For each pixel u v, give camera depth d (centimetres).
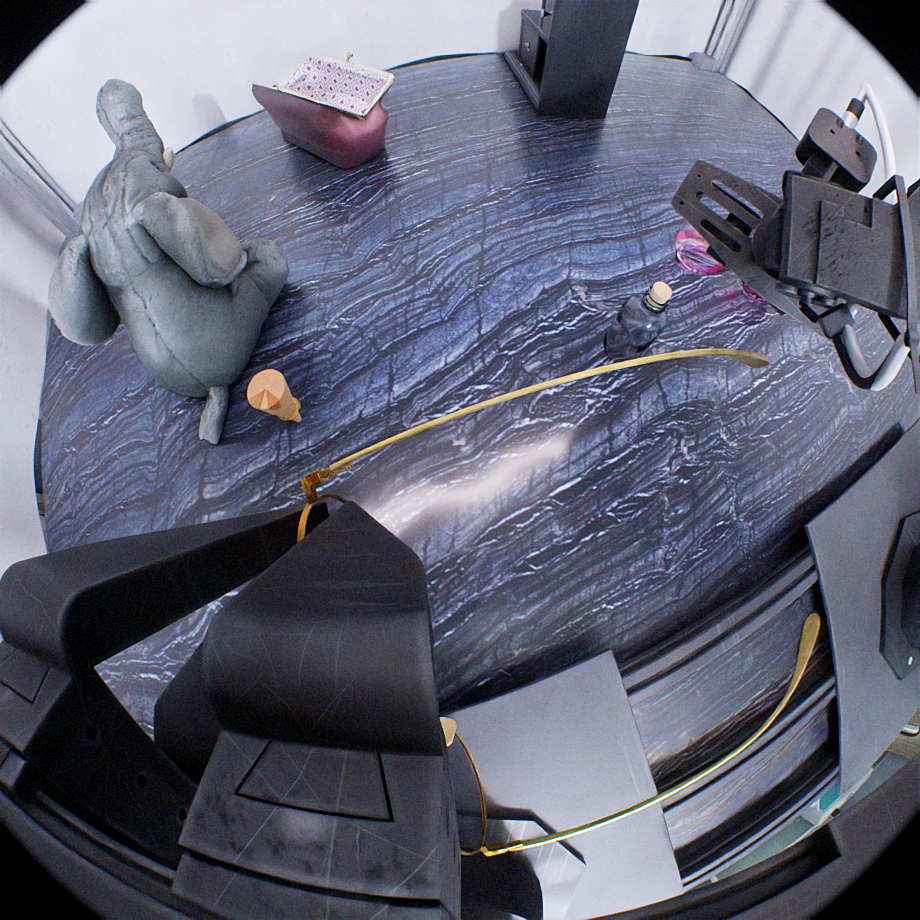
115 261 21.0
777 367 36.4
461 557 33.3
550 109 44.2
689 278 38.8
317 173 43.4
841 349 13.6
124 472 35.5
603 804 24.7
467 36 47.3
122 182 18.2
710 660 27.8
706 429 35.1
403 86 48.2
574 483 34.4
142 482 35.2
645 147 44.1
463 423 35.7
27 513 32.5
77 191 41.1
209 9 26.0
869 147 10.6
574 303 38.1
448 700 30.7
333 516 8.1
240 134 47.2
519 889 19.0
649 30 46.5
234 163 45.3
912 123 20.3
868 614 26.6
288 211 42.0
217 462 35.5
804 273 11.2
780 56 36.9
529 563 33.1
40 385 38.4
